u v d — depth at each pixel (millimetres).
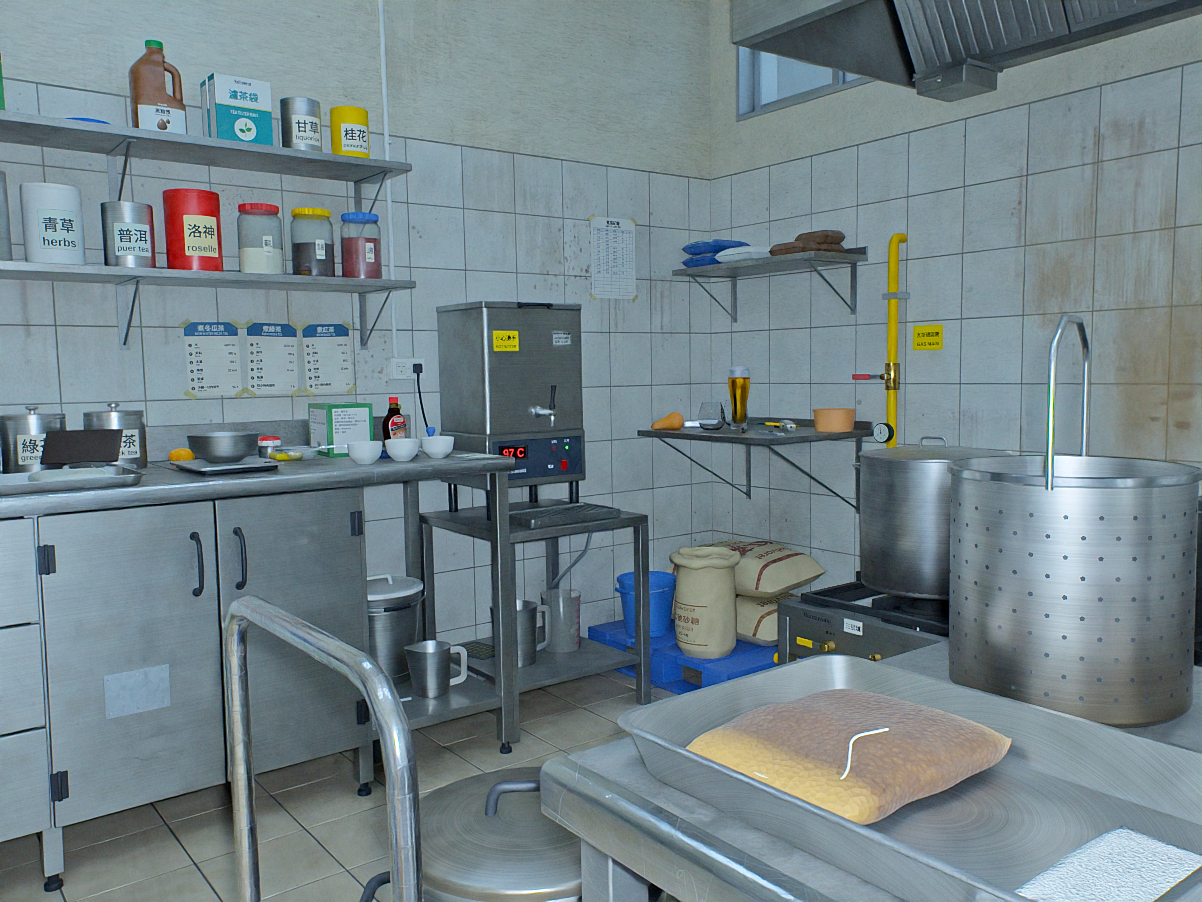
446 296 3291
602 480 3735
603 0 3607
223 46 2824
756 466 3873
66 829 2419
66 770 2110
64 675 2098
